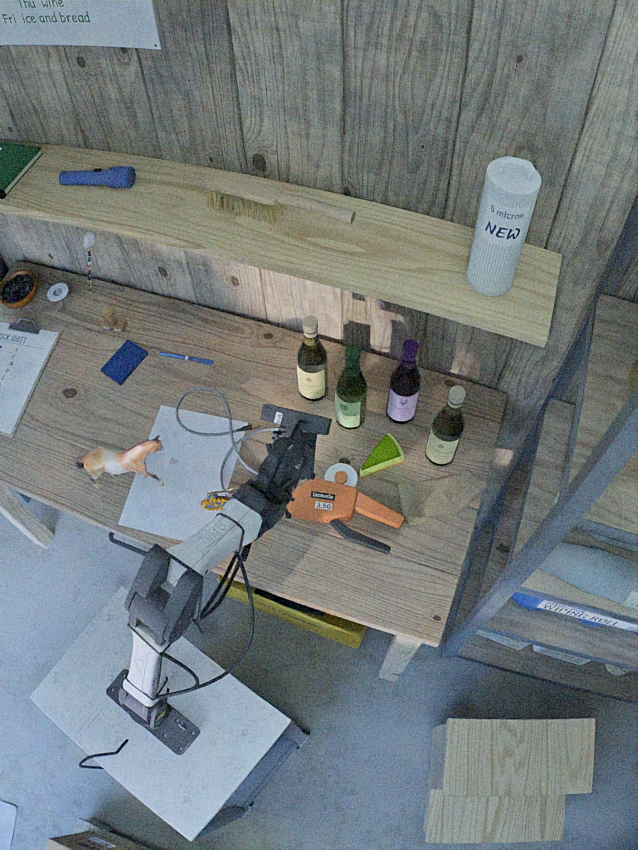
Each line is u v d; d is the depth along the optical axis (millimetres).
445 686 2050
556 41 813
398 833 1822
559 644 1602
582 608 1300
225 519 1086
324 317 1593
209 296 1681
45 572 2251
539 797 1652
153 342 1652
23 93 1238
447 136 1038
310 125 1116
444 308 1104
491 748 1545
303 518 1420
